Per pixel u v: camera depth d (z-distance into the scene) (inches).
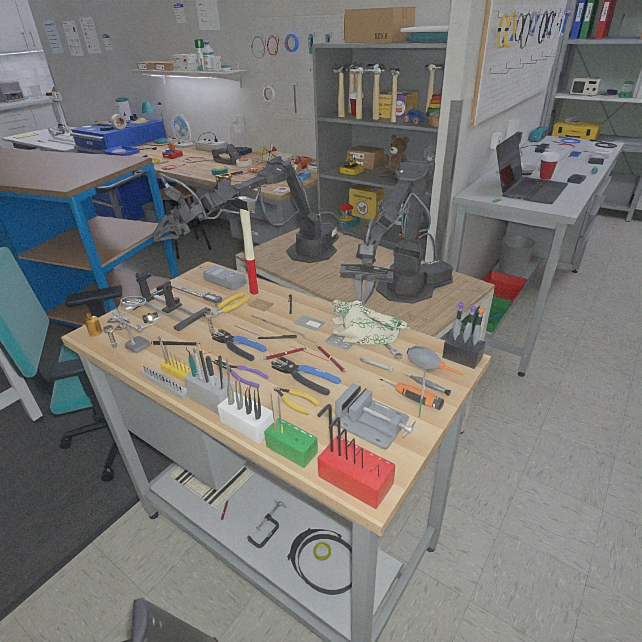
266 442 37.46
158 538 68.47
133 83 159.52
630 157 165.44
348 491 33.67
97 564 65.45
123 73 160.06
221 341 50.03
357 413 38.56
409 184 55.00
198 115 148.68
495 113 86.48
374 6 101.34
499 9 72.56
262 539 60.37
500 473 75.83
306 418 40.39
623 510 69.38
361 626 43.23
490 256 121.85
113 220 113.05
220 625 58.28
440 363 44.14
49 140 168.74
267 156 119.46
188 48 137.77
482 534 67.14
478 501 71.67
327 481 34.75
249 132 139.62
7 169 97.19
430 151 101.37
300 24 112.45
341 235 82.97
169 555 66.22
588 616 57.49
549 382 93.65
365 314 50.41
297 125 128.28
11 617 59.83
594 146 110.50
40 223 102.01
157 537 68.61
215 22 127.67
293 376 44.46
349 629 51.11
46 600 61.51
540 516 69.14
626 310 114.42
